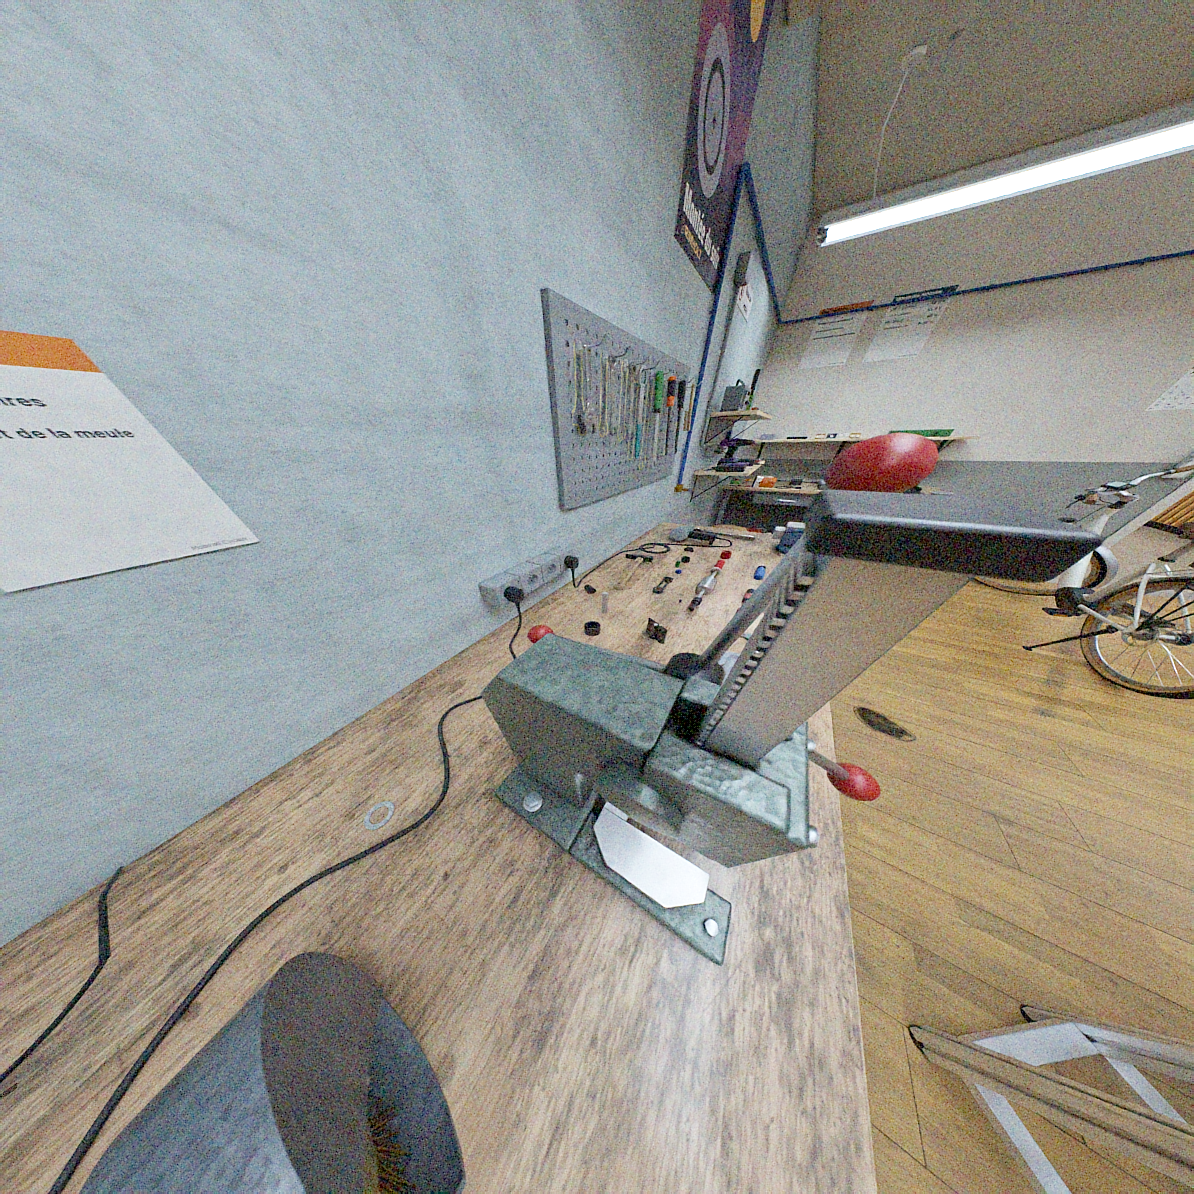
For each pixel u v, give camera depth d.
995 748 1.157
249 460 0.301
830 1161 0.190
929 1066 0.584
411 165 0.320
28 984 0.261
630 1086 0.214
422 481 0.454
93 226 0.204
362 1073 0.162
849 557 0.059
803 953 0.266
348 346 0.331
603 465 0.849
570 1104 0.208
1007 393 1.928
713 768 0.132
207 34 0.211
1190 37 1.062
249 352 0.277
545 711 0.180
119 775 0.307
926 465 0.121
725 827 0.135
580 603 0.836
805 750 0.143
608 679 0.182
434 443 0.448
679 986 0.252
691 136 0.666
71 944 0.282
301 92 0.250
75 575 0.244
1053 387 1.834
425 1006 0.246
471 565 0.598
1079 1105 0.398
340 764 0.433
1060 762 1.103
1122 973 0.677
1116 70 1.155
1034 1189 0.452
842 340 2.130
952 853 0.875
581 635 0.701
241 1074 0.134
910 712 1.312
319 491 0.356
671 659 0.260
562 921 0.287
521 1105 0.209
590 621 0.711
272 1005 0.160
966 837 0.908
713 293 1.069
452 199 0.359
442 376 0.423
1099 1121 0.387
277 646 0.378
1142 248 1.480
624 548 1.236
